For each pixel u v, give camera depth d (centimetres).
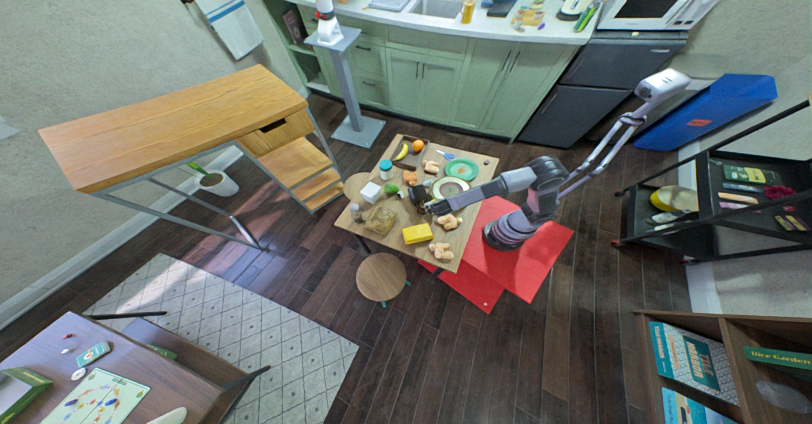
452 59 183.5
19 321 168.3
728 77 183.6
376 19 181.9
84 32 146.8
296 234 189.3
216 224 197.9
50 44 140.0
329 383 137.9
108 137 109.8
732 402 122.0
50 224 162.6
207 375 132.1
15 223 152.8
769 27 166.2
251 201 209.0
